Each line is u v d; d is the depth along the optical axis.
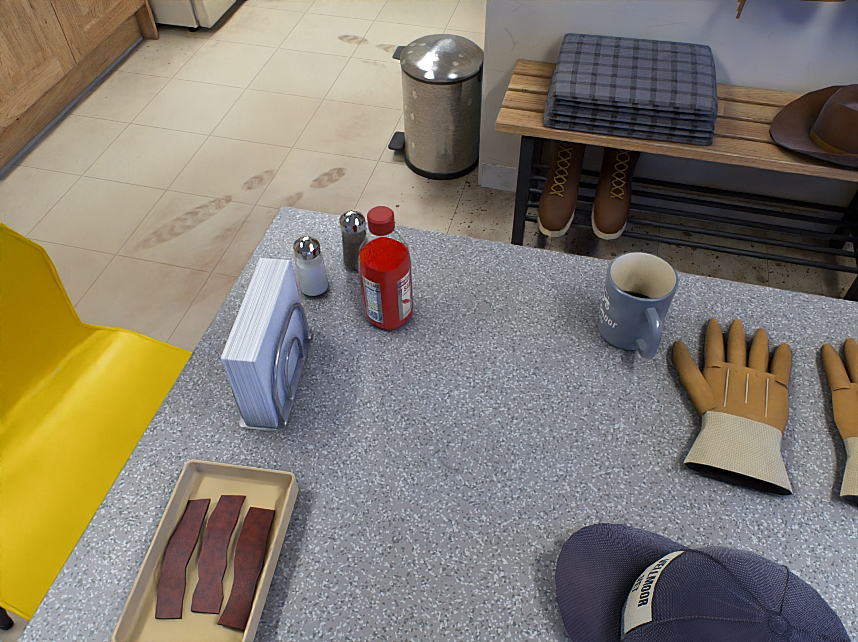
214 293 1.990
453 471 0.781
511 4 1.832
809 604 0.587
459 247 1.012
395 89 2.658
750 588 0.586
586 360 0.879
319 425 0.821
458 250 1.008
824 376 0.860
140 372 1.235
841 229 2.021
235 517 0.735
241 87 2.677
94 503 1.089
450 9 3.062
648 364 0.874
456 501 0.758
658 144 1.669
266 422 0.807
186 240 2.132
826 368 0.853
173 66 2.779
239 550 0.710
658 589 0.616
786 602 0.582
